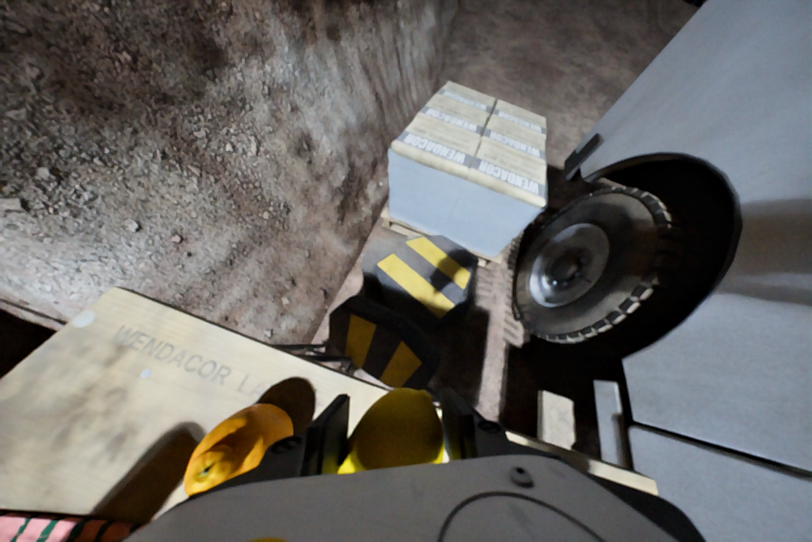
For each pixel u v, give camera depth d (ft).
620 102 2.672
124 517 0.465
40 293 1.381
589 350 2.343
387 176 4.674
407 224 3.905
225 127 1.898
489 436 0.202
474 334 3.496
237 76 1.902
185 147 1.668
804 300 0.909
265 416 0.508
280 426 0.516
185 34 1.482
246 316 2.238
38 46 0.982
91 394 0.556
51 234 1.177
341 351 2.550
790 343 0.908
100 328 0.634
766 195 1.134
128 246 1.457
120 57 1.232
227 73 1.821
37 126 1.047
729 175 1.329
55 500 0.456
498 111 3.647
